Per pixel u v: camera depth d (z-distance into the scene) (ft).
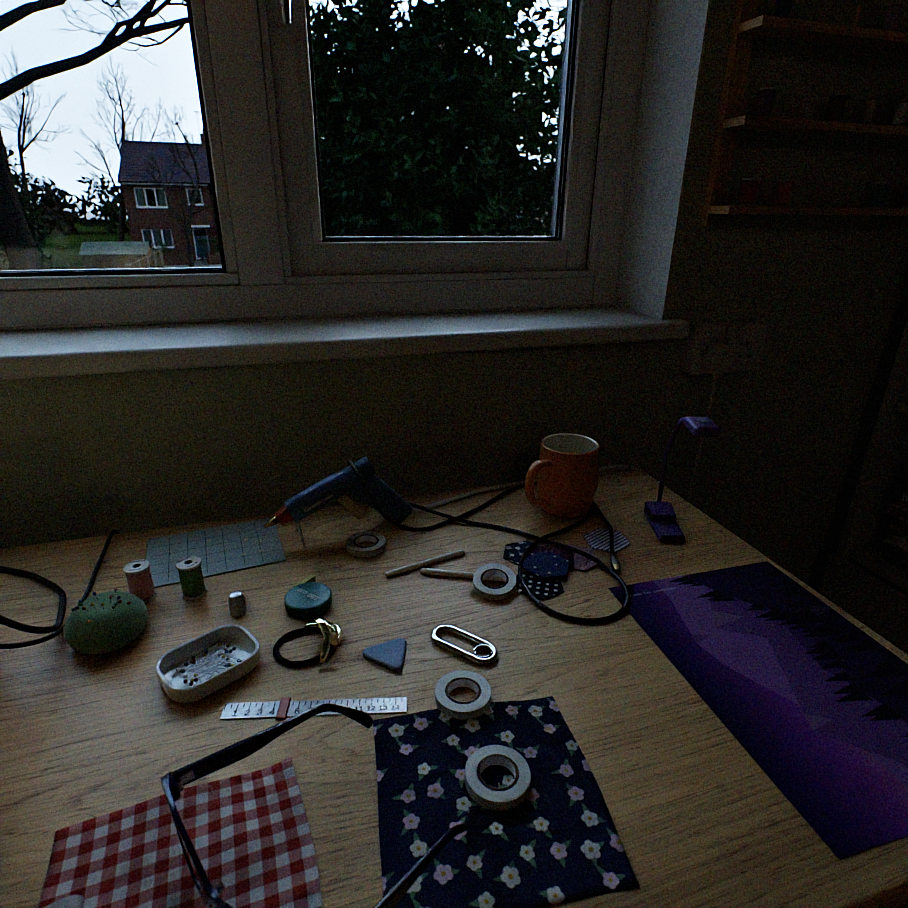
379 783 1.368
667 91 3.038
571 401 3.292
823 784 1.387
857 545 4.199
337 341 2.692
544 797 1.346
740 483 3.929
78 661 1.732
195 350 2.520
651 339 3.186
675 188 3.056
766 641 1.845
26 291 2.750
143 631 1.857
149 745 1.468
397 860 1.214
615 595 2.055
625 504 2.692
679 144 2.993
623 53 3.150
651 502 2.587
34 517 2.665
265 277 3.034
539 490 2.585
